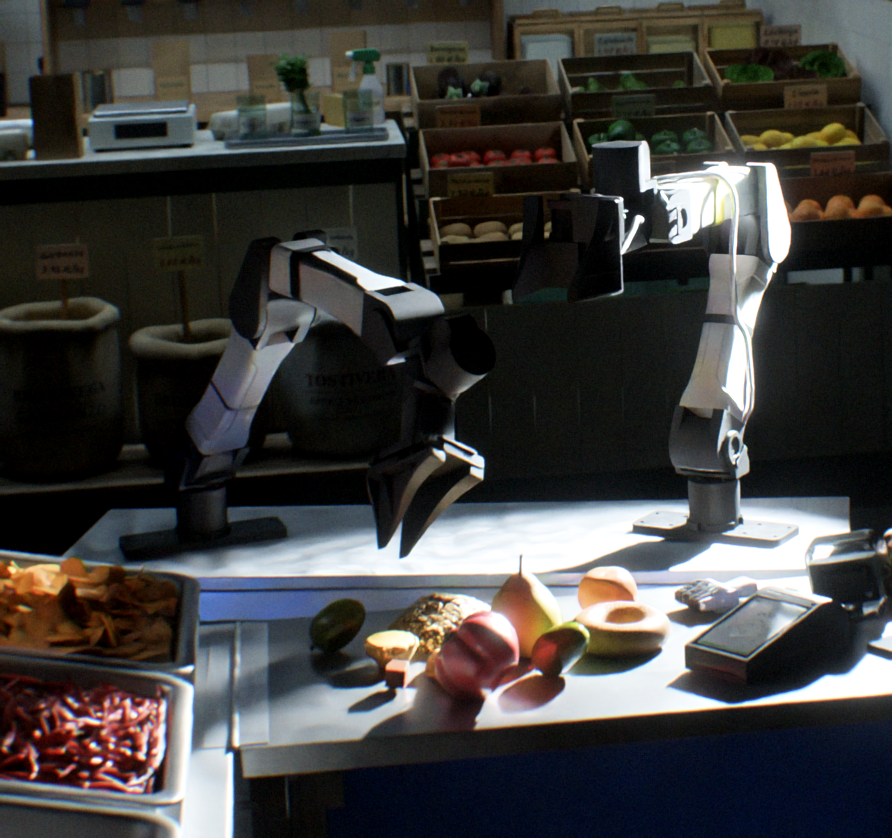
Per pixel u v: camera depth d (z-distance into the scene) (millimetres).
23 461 6488
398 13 8941
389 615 2815
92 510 6442
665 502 3262
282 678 2620
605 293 2747
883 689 2515
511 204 6781
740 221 3137
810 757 2883
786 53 7489
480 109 7101
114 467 6626
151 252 6850
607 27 8650
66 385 6449
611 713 2479
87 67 8819
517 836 2848
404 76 8473
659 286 8649
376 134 6884
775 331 6634
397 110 8431
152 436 6572
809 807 2891
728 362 3081
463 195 6760
